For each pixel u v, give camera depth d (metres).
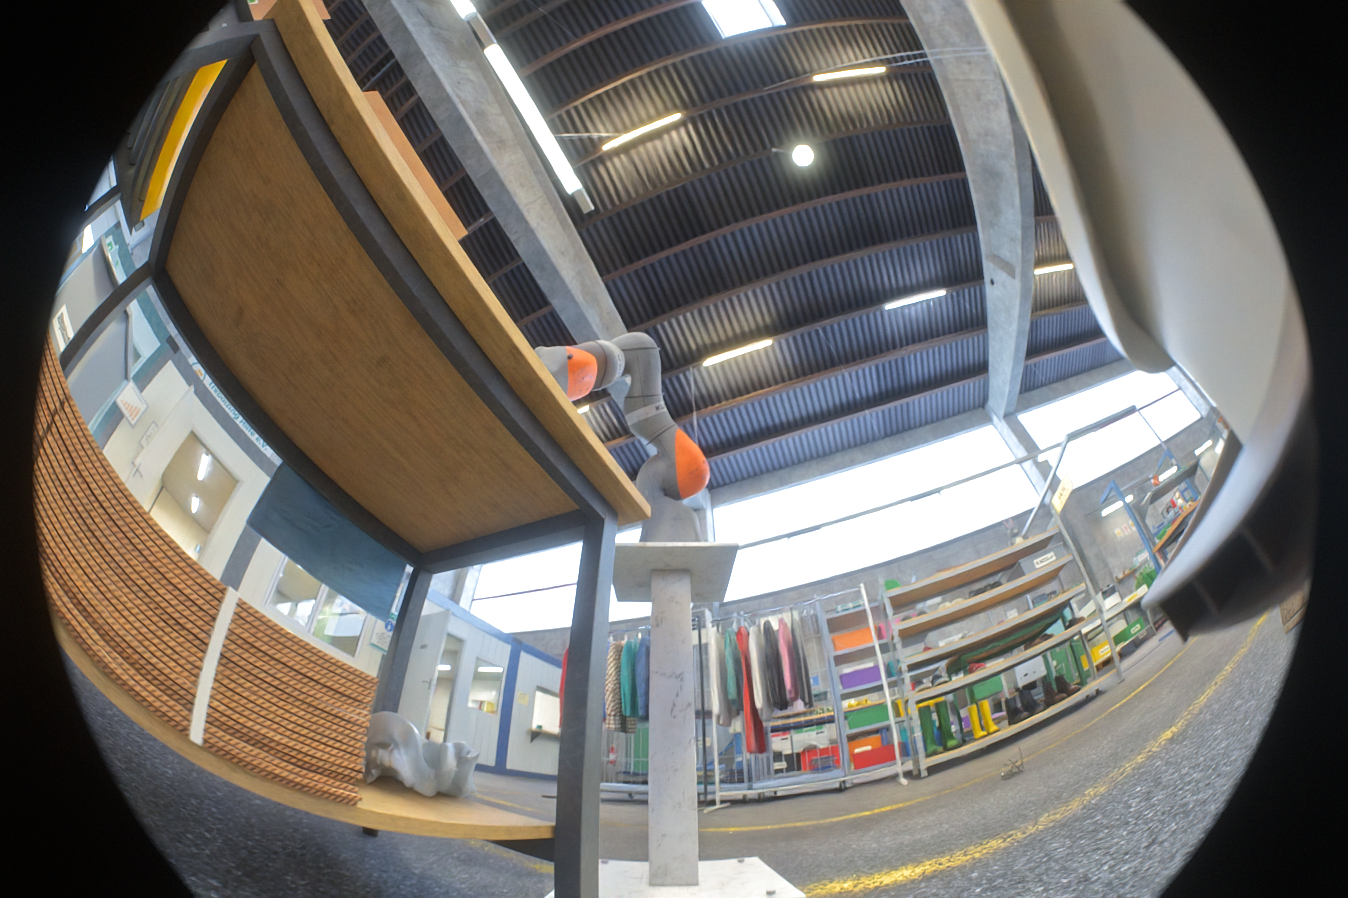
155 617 0.079
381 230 0.339
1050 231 5.610
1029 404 8.149
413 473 0.688
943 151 5.281
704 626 7.729
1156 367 0.098
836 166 5.972
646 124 5.743
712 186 6.514
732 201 6.647
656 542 0.954
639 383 1.222
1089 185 0.052
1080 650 4.028
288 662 0.187
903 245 6.556
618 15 4.130
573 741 0.458
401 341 0.482
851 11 3.591
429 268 0.409
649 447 8.647
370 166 0.291
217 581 0.148
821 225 6.778
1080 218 0.056
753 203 6.631
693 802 0.633
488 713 5.293
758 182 6.389
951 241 6.494
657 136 5.896
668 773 0.678
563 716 0.490
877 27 3.722
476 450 0.648
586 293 7.010
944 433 8.982
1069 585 5.245
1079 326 6.855
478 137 4.022
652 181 6.491
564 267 6.337
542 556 12.278
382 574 0.836
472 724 4.895
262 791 0.104
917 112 4.865
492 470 0.685
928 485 8.465
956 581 2.525
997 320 6.775
